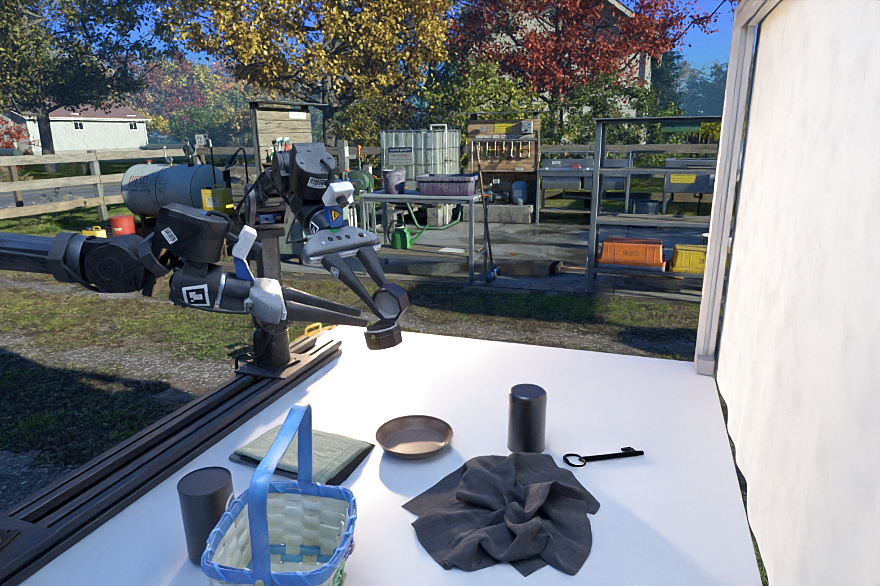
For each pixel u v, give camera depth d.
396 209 9.514
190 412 1.154
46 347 4.176
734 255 1.268
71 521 0.834
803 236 0.710
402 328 4.451
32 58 22.538
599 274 6.020
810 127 0.728
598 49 18.787
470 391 1.322
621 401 1.262
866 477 0.476
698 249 5.179
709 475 0.988
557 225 9.161
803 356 0.682
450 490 0.955
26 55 22.464
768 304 0.896
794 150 0.813
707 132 41.466
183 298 0.693
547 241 7.853
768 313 0.894
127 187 8.144
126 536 0.860
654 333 4.233
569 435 1.125
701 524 0.866
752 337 1.005
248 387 1.322
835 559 0.523
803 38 0.805
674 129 4.806
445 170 9.134
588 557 0.803
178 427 1.121
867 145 0.534
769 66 1.051
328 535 0.789
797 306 0.715
